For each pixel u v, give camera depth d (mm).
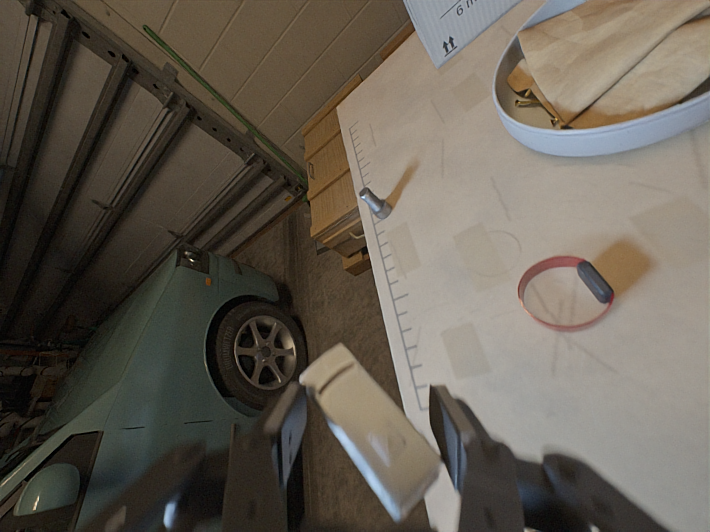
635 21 251
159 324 1062
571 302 265
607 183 278
